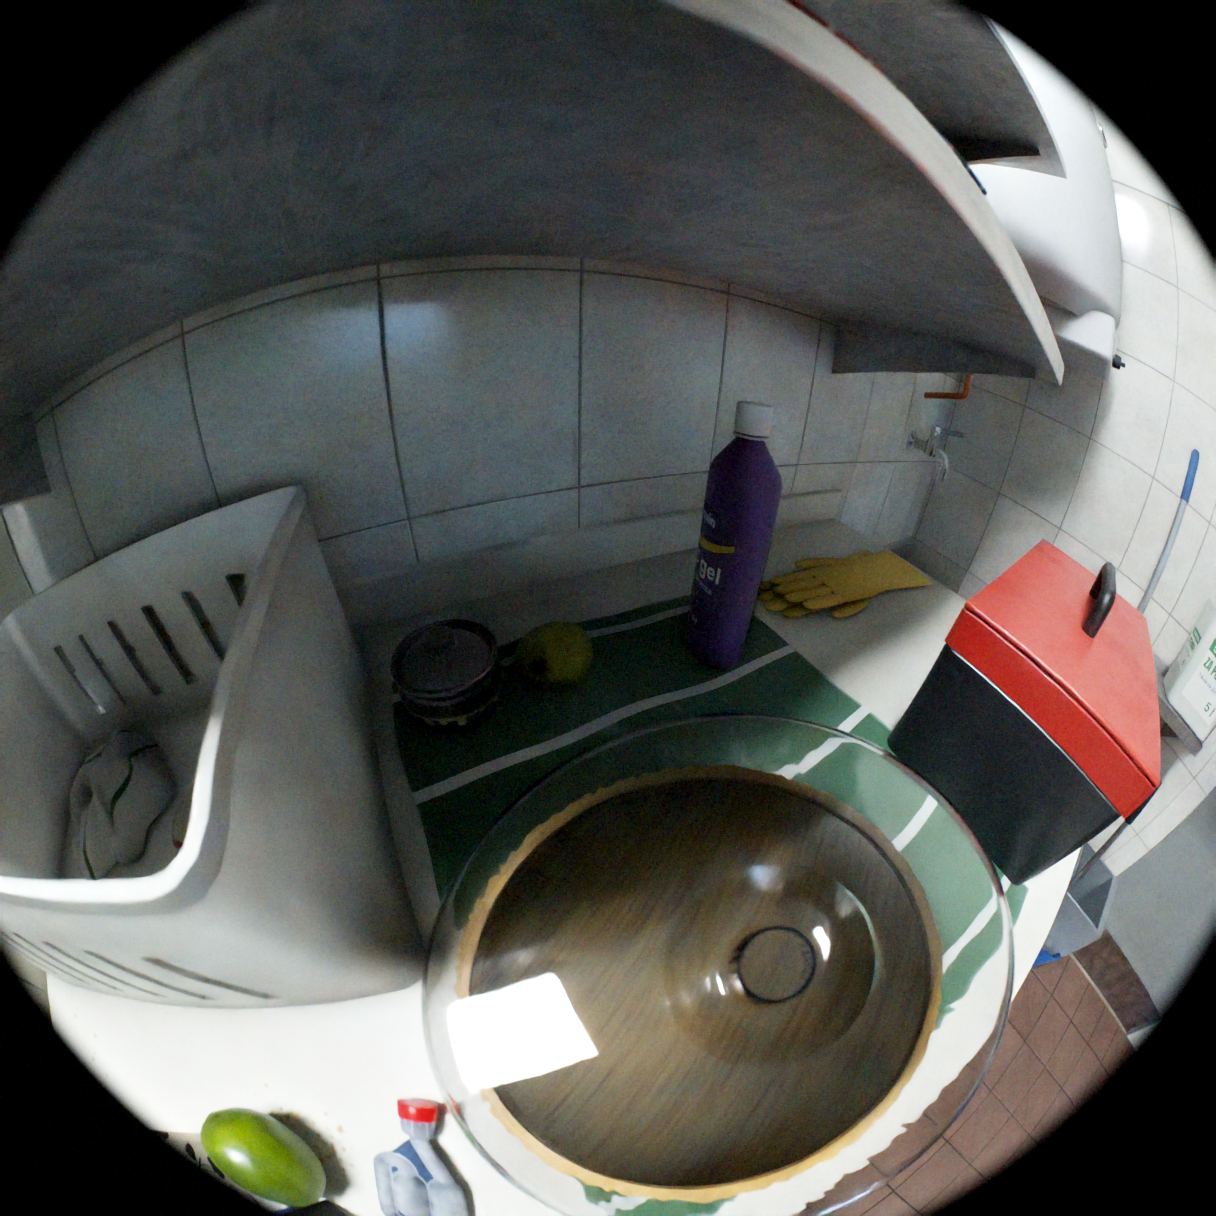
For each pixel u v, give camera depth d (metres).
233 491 0.295
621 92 0.059
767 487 0.287
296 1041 0.100
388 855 0.209
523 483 0.450
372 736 0.300
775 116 0.060
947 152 0.052
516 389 0.387
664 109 0.068
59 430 0.129
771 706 0.357
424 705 0.279
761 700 0.363
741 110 0.062
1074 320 0.257
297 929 0.084
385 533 0.405
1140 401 0.281
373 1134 0.062
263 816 0.094
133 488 0.223
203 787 0.070
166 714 0.271
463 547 0.459
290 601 0.192
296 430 0.303
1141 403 0.280
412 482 0.390
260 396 0.266
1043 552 0.317
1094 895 0.343
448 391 0.357
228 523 0.246
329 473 0.342
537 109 0.069
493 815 0.266
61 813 0.115
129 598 0.208
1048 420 0.551
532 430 0.420
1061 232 0.163
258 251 0.128
